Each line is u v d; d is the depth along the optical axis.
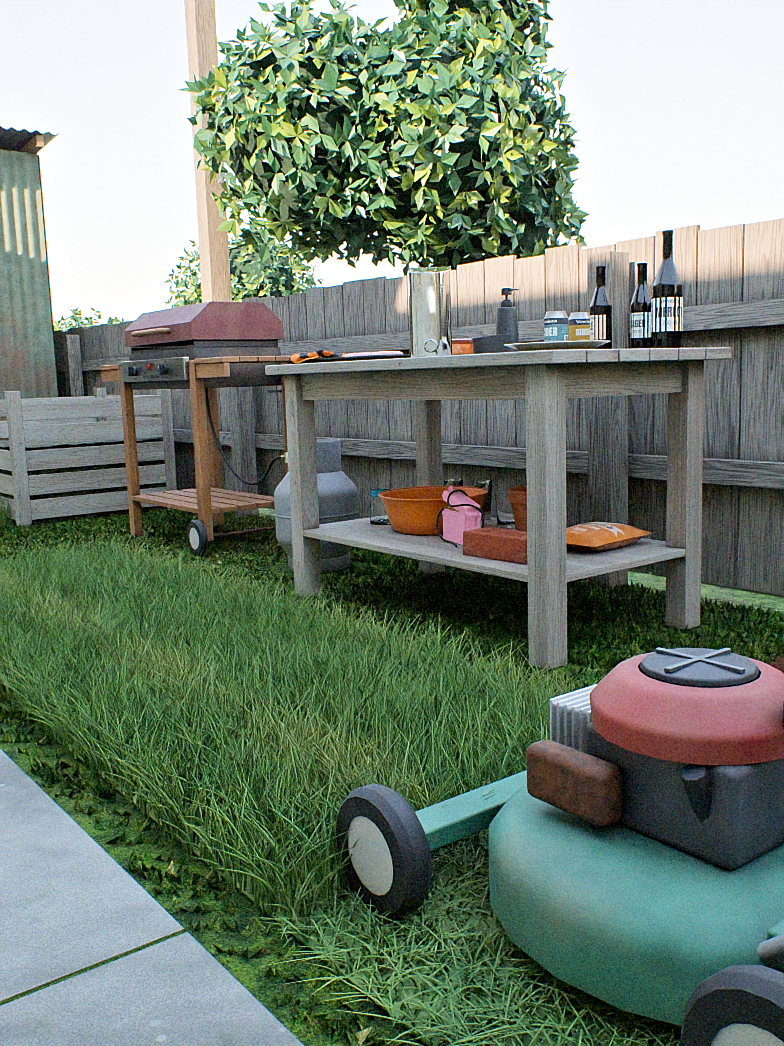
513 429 3.599
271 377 4.105
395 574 3.387
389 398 2.698
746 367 2.813
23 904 1.333
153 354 4.187
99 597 2.662
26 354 6.558
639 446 3.150
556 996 1.063
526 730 1.729
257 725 1.749
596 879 1.061
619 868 1.078
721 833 1.051
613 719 1.111
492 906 1.196
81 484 5.107
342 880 1.303
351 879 1.298
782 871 1.056
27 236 6.487
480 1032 1.040
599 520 3.143
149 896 1.344
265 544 4.132
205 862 1.433
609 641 2.455
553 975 1.061
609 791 1.128
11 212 6.411
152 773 1.573
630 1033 1.015
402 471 4.162
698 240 2.889
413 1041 1.040
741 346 2.824
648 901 1.015
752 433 2.822
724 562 2.947
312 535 3.067
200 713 1.894
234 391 4.978
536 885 1.094
